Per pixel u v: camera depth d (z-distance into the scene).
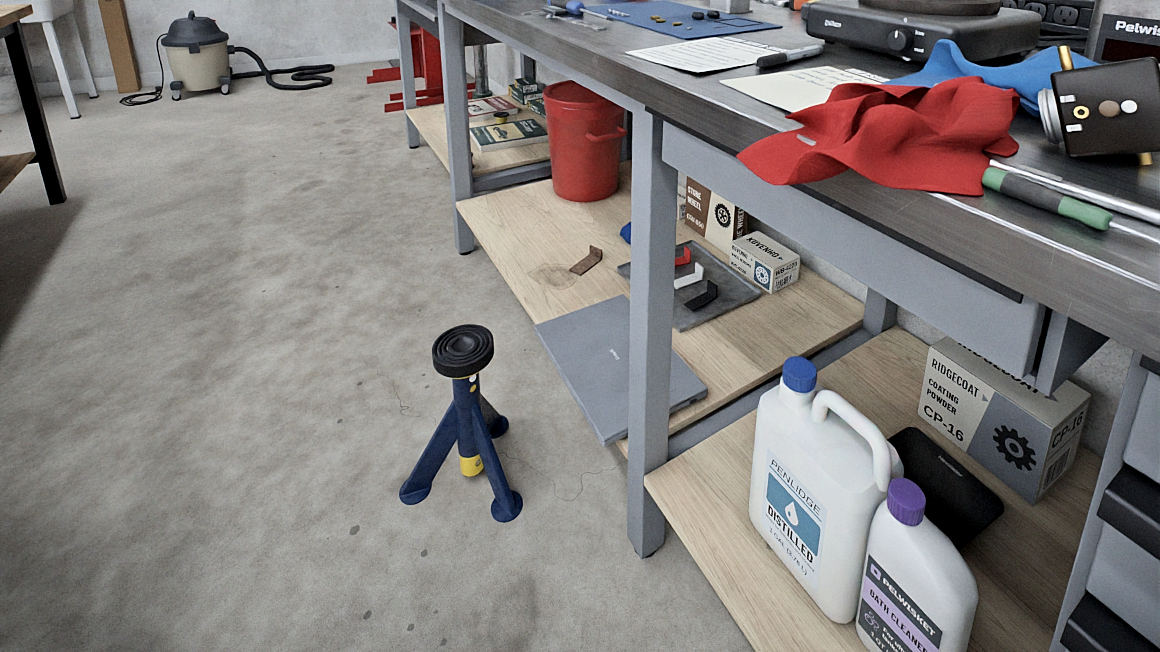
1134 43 0.601
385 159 2.597
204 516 1.049
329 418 1.257
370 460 1.162
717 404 1.082
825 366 1.195
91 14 3.377
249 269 1.775
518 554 0.996
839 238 0.527
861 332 1.296
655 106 0.665
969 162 0.428
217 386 1.335
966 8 0.728
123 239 1.922
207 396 1.307
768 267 1.389
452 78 1.723
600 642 0.877
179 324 1.533
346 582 0.950
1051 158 0.446
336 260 1.832
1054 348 0.401
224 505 1.069
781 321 1.299
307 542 1.009
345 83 3.736
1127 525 0.335
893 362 1.181
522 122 2.447
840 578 0.716
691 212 1.675
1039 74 0.567
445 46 1.690
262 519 1.045
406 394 1.325
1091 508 0.394
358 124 3.018
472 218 1.717
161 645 0.861
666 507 0.880
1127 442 0.356
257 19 3.835
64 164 2.474
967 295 0.429
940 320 0.451
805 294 1.395
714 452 0.974
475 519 1.052
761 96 0.587
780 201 0.586
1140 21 0.595
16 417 1.243
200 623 0.891
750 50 0.792
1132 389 0.365
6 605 0.892
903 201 0.406
